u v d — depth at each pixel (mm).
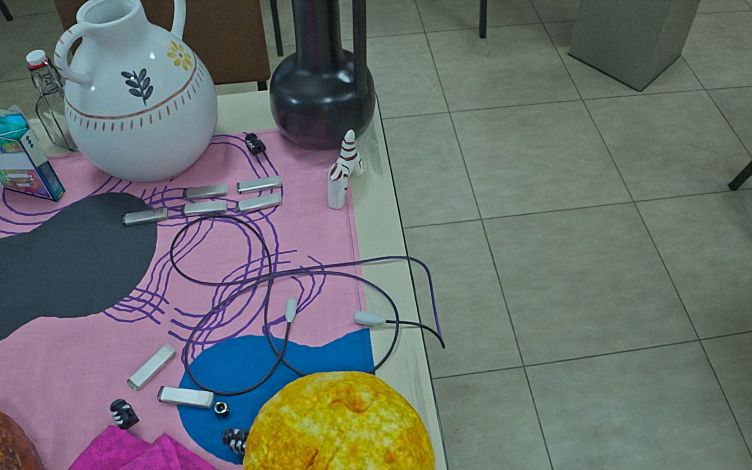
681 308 1576
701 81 2139
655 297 1600
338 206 820
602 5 2014
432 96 2112
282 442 549
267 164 881
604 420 1402
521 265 1675
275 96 836
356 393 566
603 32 2073
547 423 1404
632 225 1748
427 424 644
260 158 888
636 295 1605
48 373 687
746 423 1380
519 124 2016
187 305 740
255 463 552
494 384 1467
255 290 751
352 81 825
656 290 1613
